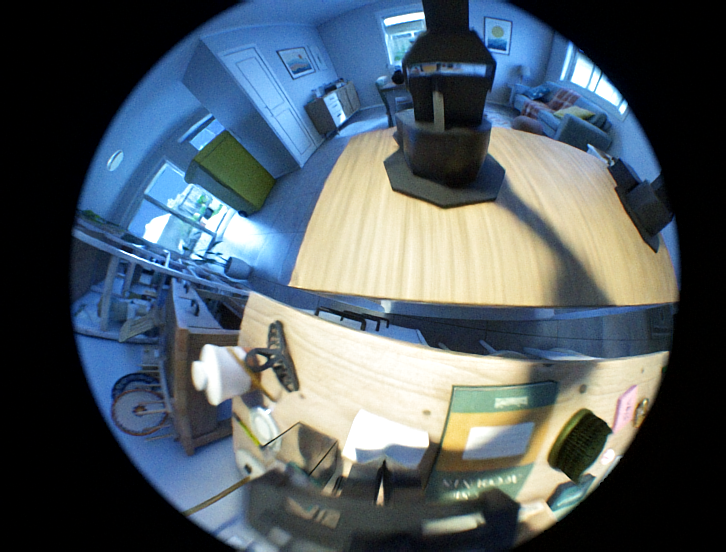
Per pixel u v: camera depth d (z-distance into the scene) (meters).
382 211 0.195
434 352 0.153
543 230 0.122
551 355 0.372
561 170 0.127
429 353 0.154
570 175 0.118
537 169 0.145
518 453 0.062
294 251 1.318
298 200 1.614
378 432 0.118
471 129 0.102
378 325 0.395
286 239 1.421
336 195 0.236
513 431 0.078
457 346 0.730
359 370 0.169
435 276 0.149
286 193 1.805
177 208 2.721
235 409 0.196
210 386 0.120
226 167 1.224
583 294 0.083
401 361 0.160
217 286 0.738
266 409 0.180
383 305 0.779
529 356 0.563
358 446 0.115
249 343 0.234
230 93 0.588
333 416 0.154
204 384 0.113
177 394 0.124
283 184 1.973
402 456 0.100
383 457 0.084
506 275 0.126
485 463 0.072
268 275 1.339
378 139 0.276
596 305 0.071
